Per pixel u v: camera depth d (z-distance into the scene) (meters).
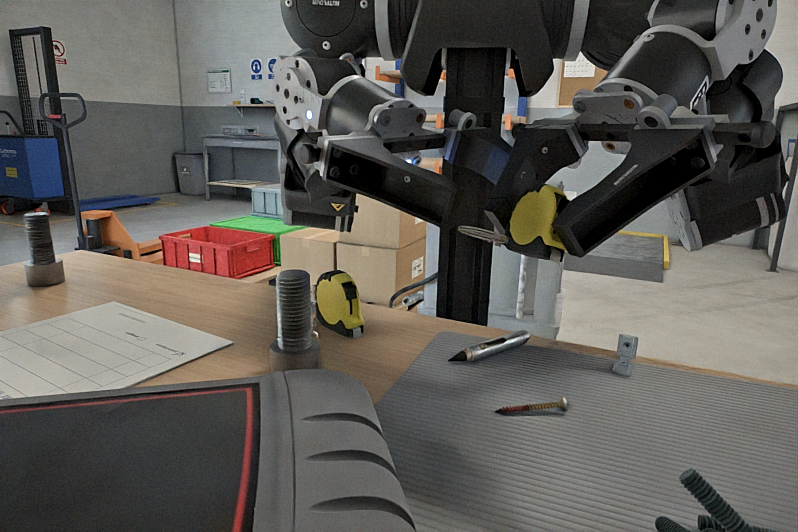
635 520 0.200
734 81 0.381
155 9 7.326
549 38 0.511
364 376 0.319
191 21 7.500
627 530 0.195
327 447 0.176
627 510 0.205
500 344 0.343
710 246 5.057
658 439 0.253
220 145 6.967
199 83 7.683
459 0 0.495
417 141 0.381
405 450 0.240
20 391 0.288
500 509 0.204
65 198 5.689
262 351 0.350
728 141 0.269
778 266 4.335
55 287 0.474
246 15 7.061
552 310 1.533
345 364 0.334
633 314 3.103
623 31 0.482
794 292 3.620
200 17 7.413
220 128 7.689
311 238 2.876
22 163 5.389
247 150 7.553
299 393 0.212
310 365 0.306
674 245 5.064
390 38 0.533
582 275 3.924
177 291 0.471
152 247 4.199
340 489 0.156
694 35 0.315
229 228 3.531
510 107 5.780
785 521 0.201
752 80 0.376
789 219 4.180
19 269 0.528
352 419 0.200
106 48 6.766
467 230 0.285
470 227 0.284
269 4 6.864
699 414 0.277
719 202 0.446
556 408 0.280
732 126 0.265
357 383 0.230
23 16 5.861
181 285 0.489
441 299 0.598
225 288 0.483
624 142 0.338
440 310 0.601
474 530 0.193
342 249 2.777
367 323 0.405
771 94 0.386
